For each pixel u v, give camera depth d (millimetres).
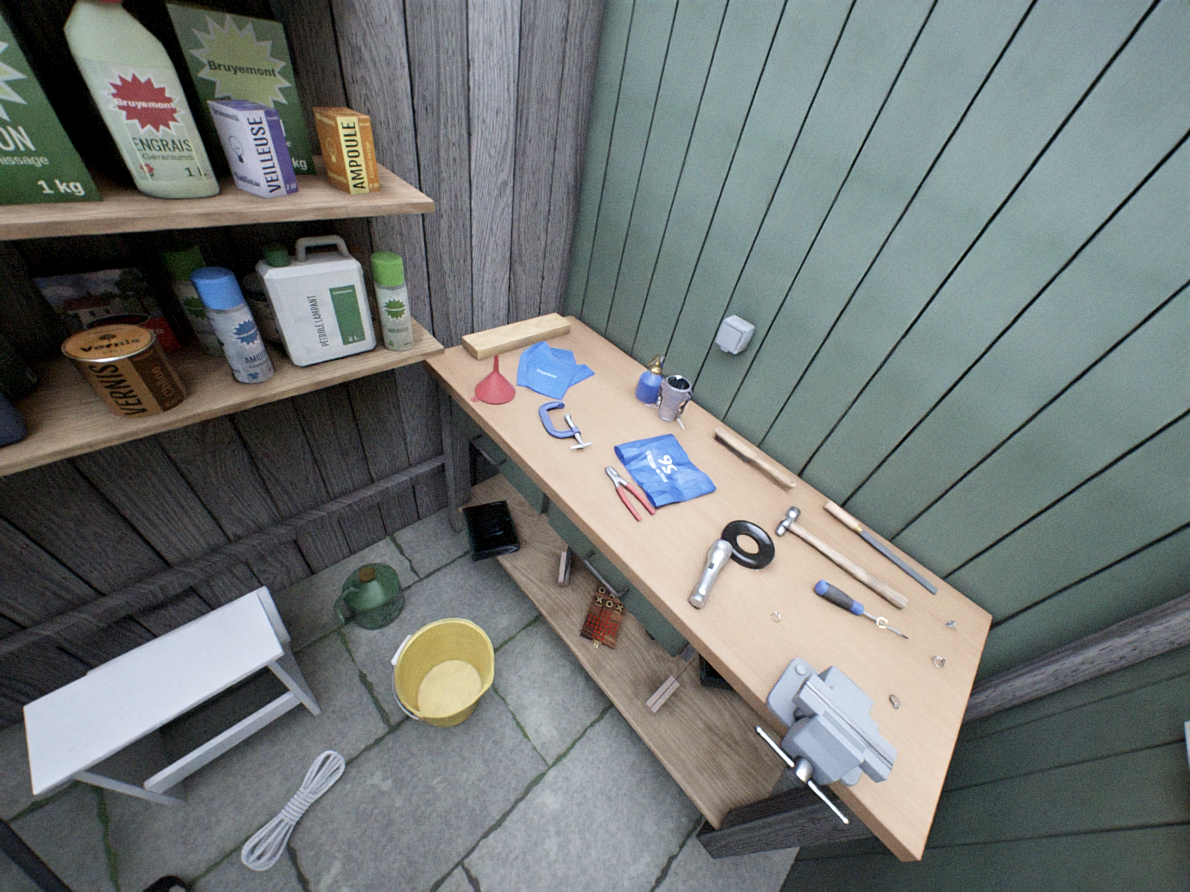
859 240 923
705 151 1081
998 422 873
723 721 1388
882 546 1082
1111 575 839
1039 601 950
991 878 746
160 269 849
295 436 1255
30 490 918
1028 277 765
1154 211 646
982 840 817
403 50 900
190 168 633
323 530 1546
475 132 1090
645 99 1140
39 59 629
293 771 1248
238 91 693
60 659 1181
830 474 1172
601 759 1406
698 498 1099
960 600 1021
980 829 838
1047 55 661
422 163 1051
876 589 980
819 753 653
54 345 813
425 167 1061
